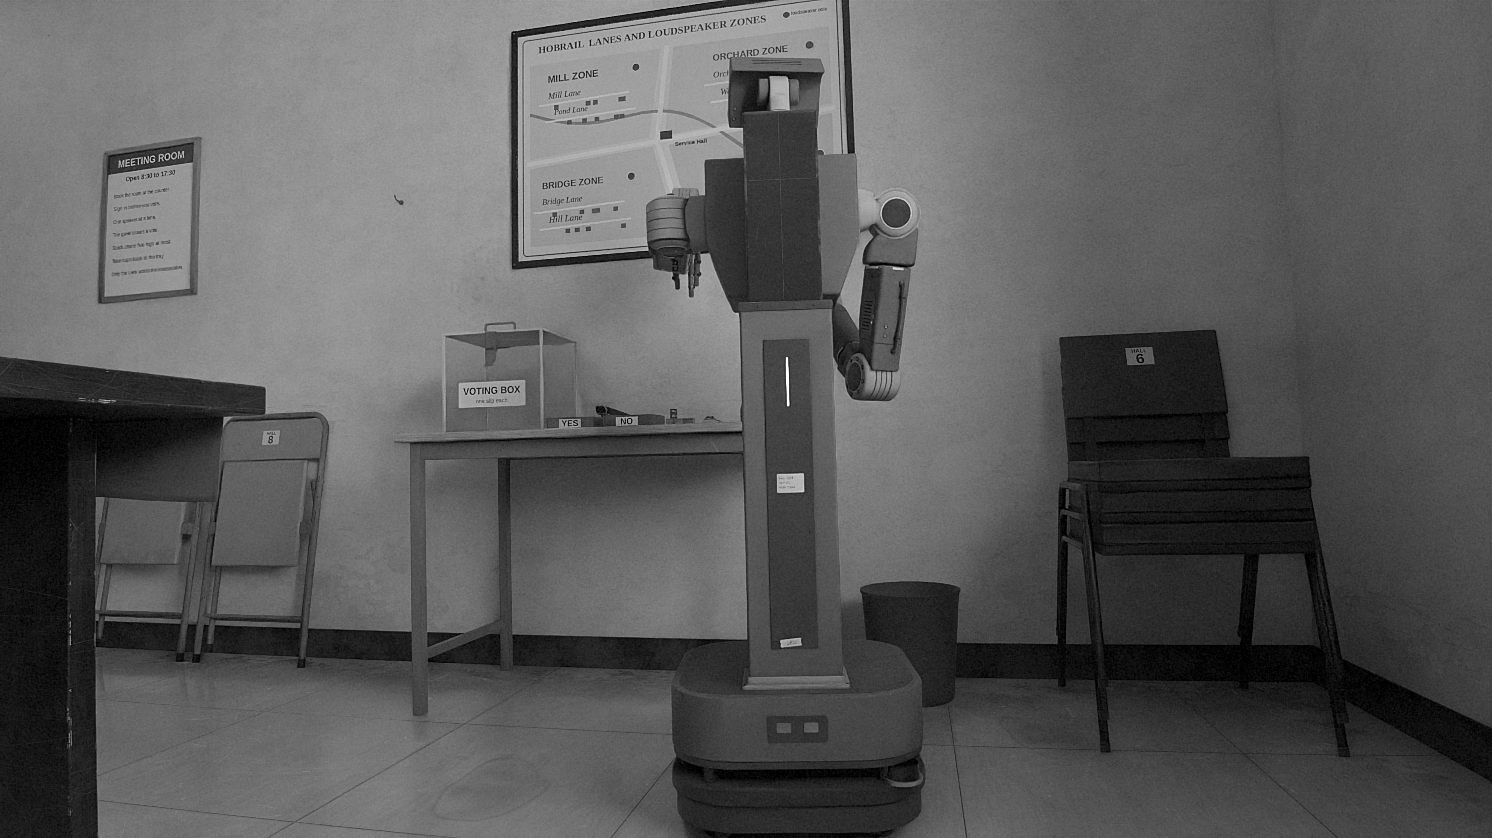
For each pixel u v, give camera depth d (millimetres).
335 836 1425
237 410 967
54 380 750
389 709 2204
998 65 2464
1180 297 2328
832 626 1396
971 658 2393
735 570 2557
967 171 2469
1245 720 1913
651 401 2639
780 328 1427
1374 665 1903
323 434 2843
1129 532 1792
